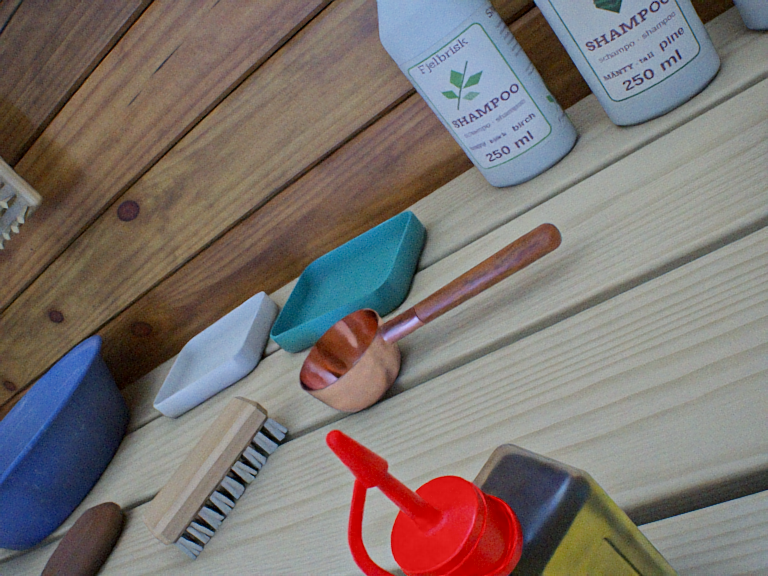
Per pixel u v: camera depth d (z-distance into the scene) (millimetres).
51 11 481
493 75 368
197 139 535
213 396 522
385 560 254
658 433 209
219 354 576
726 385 204
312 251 590
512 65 367
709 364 214
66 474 542
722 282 236
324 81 484
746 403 194
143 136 541
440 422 295
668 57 329
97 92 521
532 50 443
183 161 551
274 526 326
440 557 112
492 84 371
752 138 283
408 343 367
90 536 431
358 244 492
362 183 535
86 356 685
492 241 385
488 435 266
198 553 356
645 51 329
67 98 533
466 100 380
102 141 551
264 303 541
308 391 336
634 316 257
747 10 334
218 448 363
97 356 616
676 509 197
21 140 565
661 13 318
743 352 208
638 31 323
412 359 351
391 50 380
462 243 417
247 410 374
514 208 397
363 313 364
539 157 395
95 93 522
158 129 535
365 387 329
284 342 456
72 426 546
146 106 522
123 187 580
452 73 370
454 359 328
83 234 629
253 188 557
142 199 585
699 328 229
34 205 526
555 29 345
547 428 246
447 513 118
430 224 468
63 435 537
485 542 113
